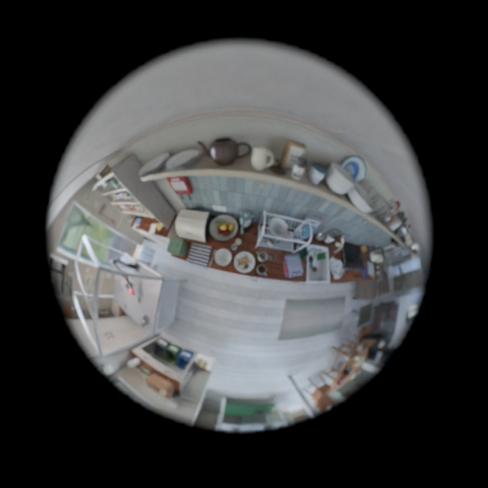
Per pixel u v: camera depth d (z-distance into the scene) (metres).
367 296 0.937
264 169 0.412
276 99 0.131
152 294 0.941
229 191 0.805
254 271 0.945
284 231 0.800
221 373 0.893
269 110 0.231
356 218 0.630
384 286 0.775
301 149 0.307
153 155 0.493
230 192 0.813
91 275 0.532
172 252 0.861
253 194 0.789
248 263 0.965
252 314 1.478
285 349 1.129
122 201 0.710
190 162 0.399
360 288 1.232
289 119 0.257
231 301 1.575
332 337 1.058
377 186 0.278
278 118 0.269
